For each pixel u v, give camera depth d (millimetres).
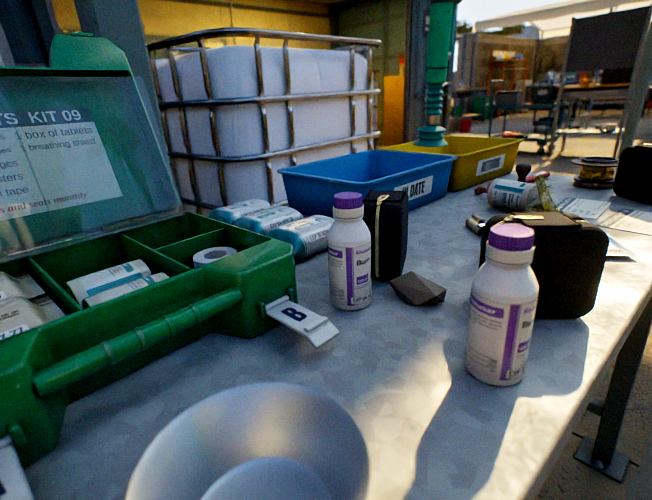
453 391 310
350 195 403
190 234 582
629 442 1118
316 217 610
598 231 356
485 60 11198
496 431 272
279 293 402
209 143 1596
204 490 237
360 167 942
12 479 229
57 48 505
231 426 253
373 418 289
